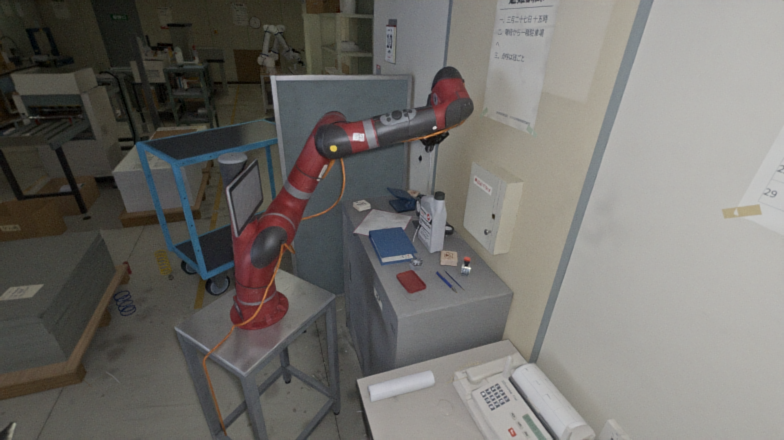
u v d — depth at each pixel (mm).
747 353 660
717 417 722
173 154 2089
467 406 1106
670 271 774
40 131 3258
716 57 649
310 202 2051
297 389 1928
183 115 5121
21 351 1787
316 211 2089
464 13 1400
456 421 1083
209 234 2782
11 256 2120
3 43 6430
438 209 1420
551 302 1134
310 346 2183
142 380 1938
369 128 1060
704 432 749
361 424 1775
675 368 790
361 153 2016
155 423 1739
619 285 897
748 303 649
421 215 1543
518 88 1155
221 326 1294
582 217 978
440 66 1638
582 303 1017
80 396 1844
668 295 784
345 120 1184
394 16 2092
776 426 633
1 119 5617
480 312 1299
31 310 1752
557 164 1042
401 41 2038
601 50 864
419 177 2035
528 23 1078
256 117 7006
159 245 3058
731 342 682
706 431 745
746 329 657
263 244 1169
